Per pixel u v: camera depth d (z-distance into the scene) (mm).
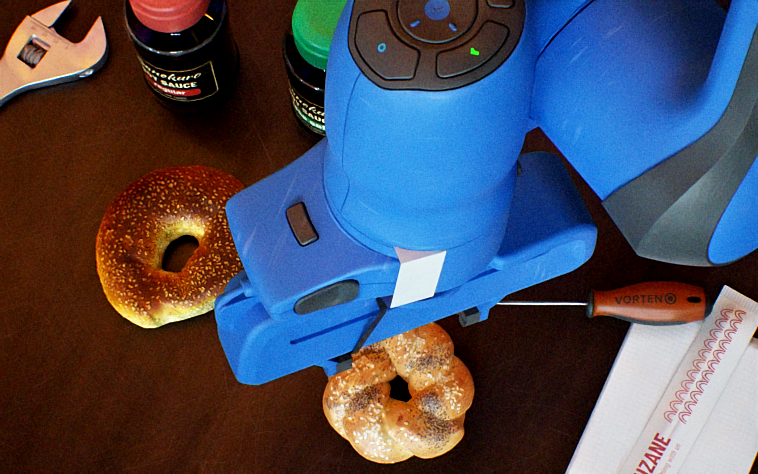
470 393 1031
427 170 719
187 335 1063
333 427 1035
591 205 1083
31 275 1074
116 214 1058
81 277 1074
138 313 1047
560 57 738
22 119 1103
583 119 736
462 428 1028
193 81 1050
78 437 1046
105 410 1050
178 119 1102
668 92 713
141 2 967
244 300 844
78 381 1056
